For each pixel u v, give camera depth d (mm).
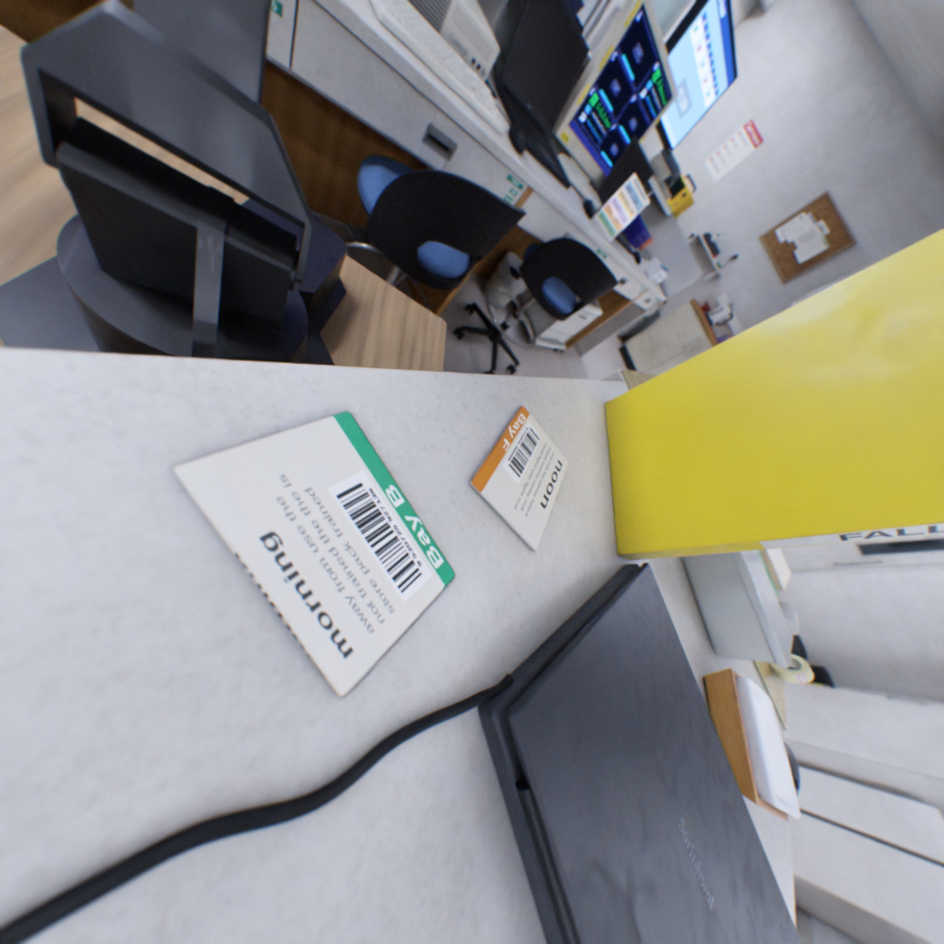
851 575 3210
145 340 167
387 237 801
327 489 157
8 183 211
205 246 155
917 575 2903
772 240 3103
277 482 143
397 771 142
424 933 129
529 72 1067
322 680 135
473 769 164
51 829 85
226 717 113
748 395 308
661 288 2369
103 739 95
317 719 129
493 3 1010
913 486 200
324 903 113
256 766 114
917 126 2437
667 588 401
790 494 247
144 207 141
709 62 1484
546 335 2277
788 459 259
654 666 263
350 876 120
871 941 1854
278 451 148
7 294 188
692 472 317
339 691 133
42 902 81
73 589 100
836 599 3327
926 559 2856
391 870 129
